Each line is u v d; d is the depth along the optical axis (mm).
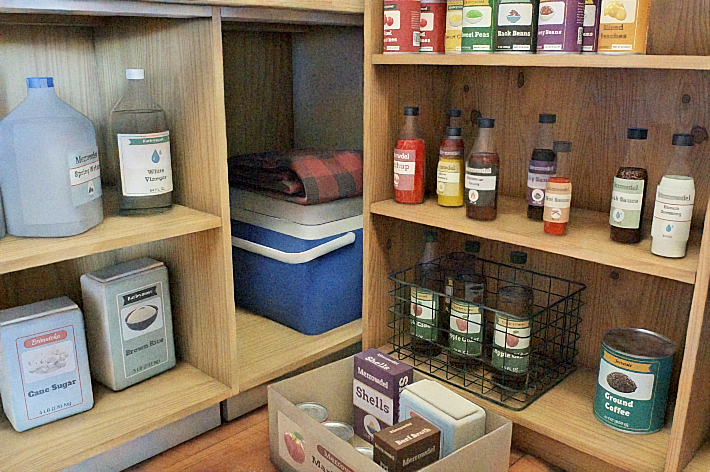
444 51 1388
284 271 1628
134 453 1273
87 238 1107
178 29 1241
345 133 1833
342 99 1816
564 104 1372
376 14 1334
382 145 1425
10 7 918
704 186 1208
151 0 1047
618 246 1109
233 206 1719
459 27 1316
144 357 1372
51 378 1200
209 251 1315
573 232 1199
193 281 1384
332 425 1218
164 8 1088
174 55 1268
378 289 1511
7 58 1369
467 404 1140
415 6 1299
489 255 1583
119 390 1339
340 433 1192
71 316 1202
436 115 1544
